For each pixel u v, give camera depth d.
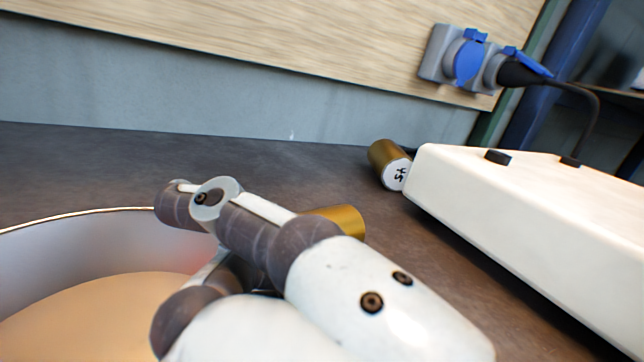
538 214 0.212
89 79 0.306
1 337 0.116
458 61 0.426
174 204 0.080
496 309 0.208
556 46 0.637
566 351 0.188
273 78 0.397
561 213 0.202
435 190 0.284
